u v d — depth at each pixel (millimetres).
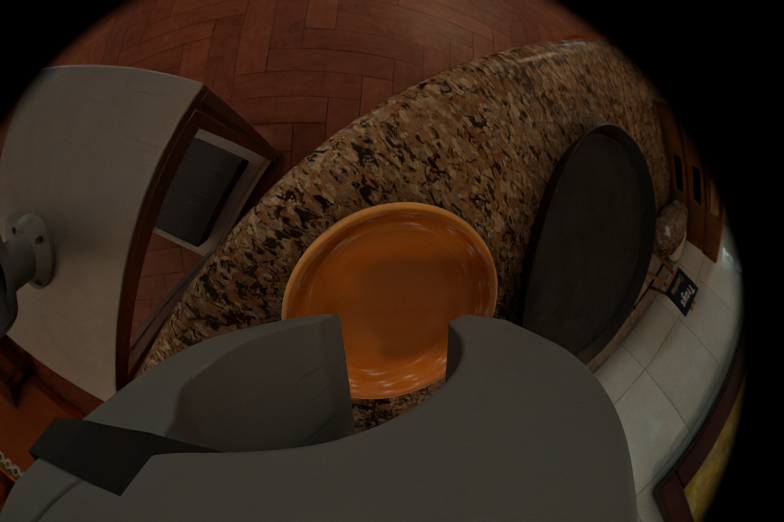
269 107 641
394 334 197
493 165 129
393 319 188
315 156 127
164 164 152
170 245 902
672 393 173
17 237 88
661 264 204
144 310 1056
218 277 159
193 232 686
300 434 72
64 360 233
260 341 56
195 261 975
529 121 103
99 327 220
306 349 70
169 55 342
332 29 422
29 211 99
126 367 314
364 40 469
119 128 104
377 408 270
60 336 209
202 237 708
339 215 147
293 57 505
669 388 184
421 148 123
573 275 191
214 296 166
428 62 537
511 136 113
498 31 324
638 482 168
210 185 608
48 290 167
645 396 235
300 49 481
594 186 127
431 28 399
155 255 910
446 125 112
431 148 123
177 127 127
